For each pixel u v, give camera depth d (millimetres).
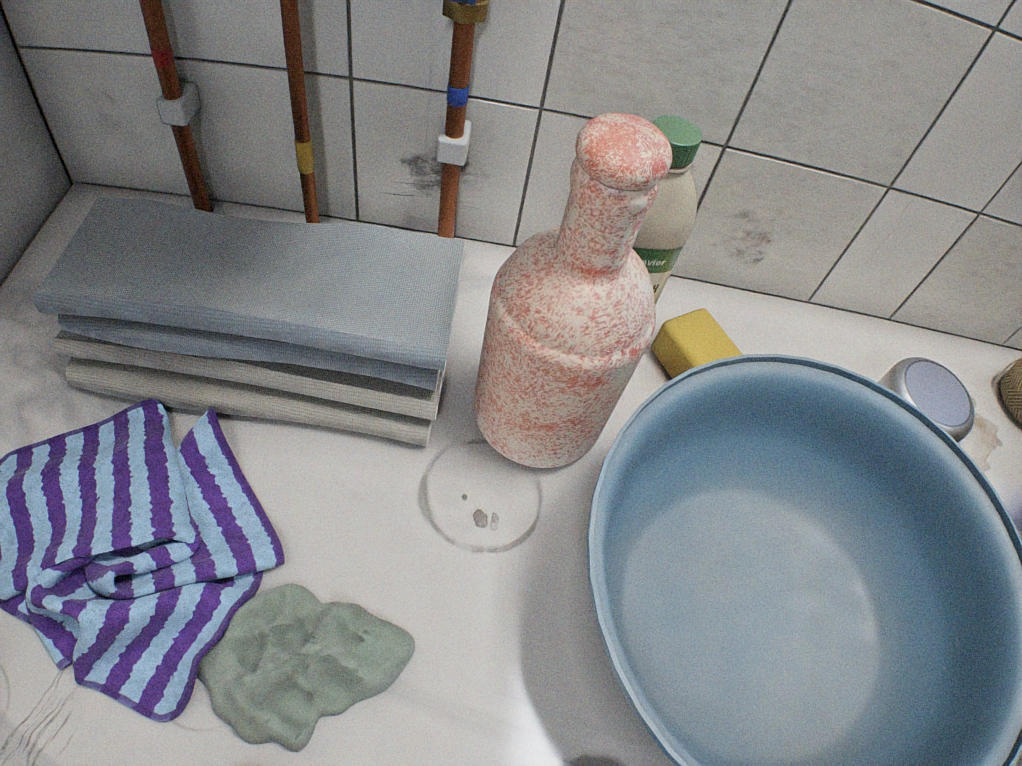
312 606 402
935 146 471
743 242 581
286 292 422
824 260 586
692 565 461
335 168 560
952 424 453
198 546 402
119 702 361
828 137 481
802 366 441
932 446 423
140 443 430
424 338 411
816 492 491
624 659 319
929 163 484
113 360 447
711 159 513
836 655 436
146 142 549
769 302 627
